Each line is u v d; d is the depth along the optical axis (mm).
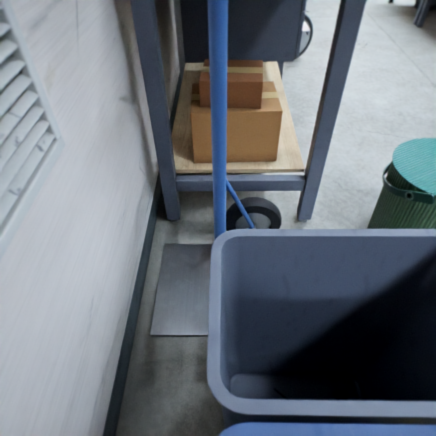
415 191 997
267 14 1378
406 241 577
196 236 1325
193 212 1416
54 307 561
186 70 1837
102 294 781
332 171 1584
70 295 619
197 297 1132
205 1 1350
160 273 1201
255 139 1198
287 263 623
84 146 682
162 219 1392
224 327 642
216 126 533
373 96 2073
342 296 691
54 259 561
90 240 712
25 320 479
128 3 995
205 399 922
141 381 958
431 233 570
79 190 658
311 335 804
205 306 1109
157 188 1411
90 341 711
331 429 377
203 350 1015
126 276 972
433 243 578
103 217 788
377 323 761
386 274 639
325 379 946
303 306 719
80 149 663
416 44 2633
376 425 379
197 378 960
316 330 787
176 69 1985
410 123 1855
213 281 513
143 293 1154
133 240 1047
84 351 681
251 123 1153
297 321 761
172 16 1835
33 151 295
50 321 548
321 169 1171
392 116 1909
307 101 2047
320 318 751
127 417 896
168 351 1015
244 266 631
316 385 935
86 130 692
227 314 717
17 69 262
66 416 603
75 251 640
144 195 1191
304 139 1770
